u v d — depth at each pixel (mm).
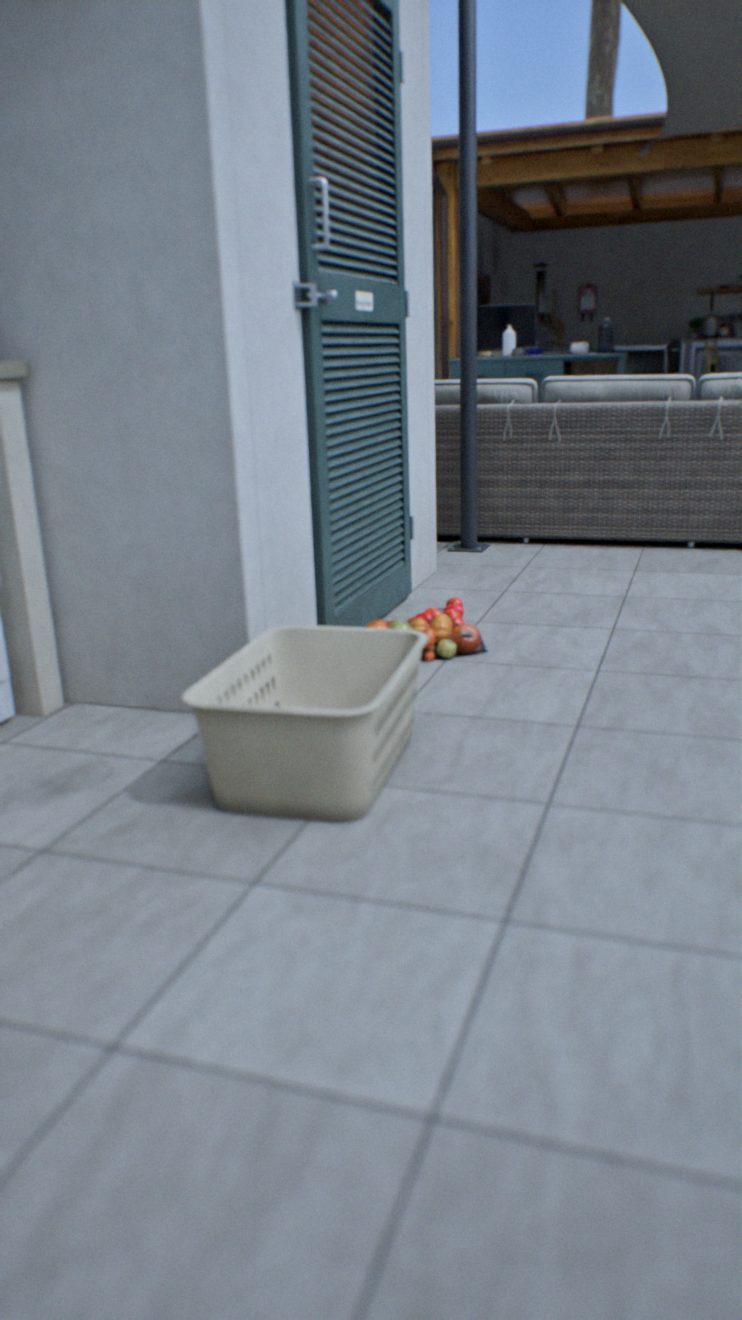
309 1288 983
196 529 2413
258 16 2275
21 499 2451
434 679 2784
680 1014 1363
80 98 2178
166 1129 1193
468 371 4299
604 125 6845
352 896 1689
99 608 2578
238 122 2219
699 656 2900
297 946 1552
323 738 1876
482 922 1598
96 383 2380
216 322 2234
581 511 4478
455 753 2270
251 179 2298
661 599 3556
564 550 4465
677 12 4862
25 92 2215
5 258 2358
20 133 2249
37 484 2524
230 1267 1009
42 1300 981
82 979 1489
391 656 2375
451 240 7747
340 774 1902
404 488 3531
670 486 4320
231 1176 1121
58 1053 1331
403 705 2186
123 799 2095
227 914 1648
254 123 2293
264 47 2315
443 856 1811
